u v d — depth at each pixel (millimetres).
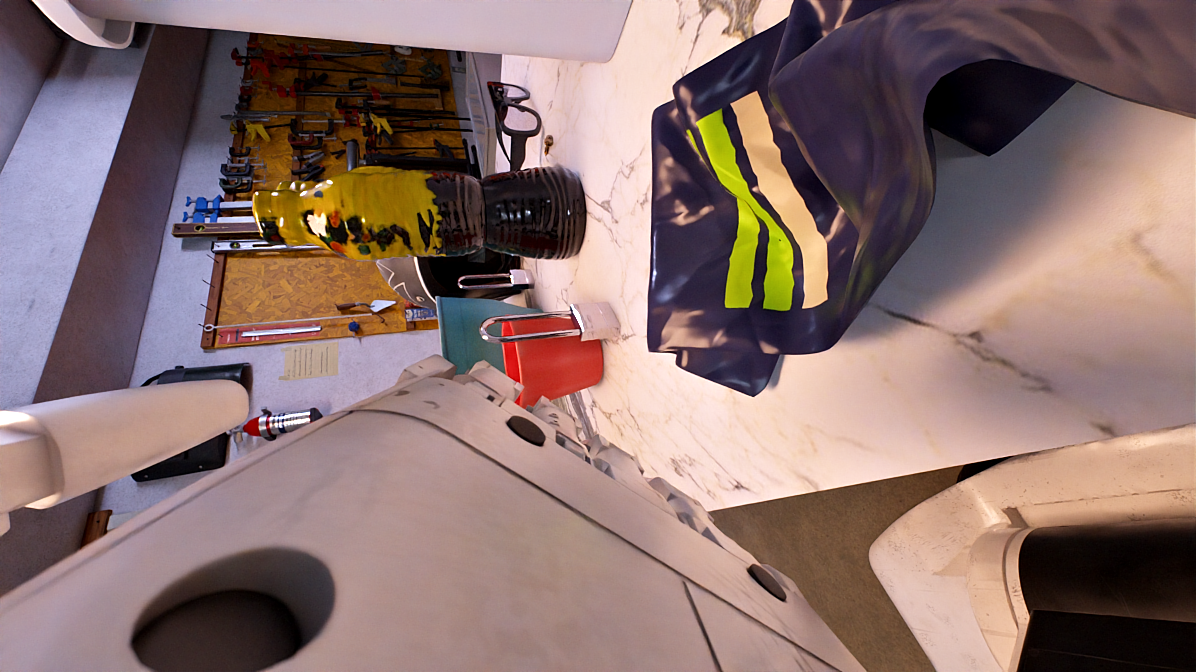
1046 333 113
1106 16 72
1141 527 300
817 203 164
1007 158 116
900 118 94
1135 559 283
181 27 2200
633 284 347
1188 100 66
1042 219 111
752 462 231
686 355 221
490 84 583
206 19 243
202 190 2006
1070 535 330
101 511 1350
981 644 421
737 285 191
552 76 490
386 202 351
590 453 111
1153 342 96
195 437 69
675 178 228
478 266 885
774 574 74
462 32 286
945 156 130
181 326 1696
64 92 1678
